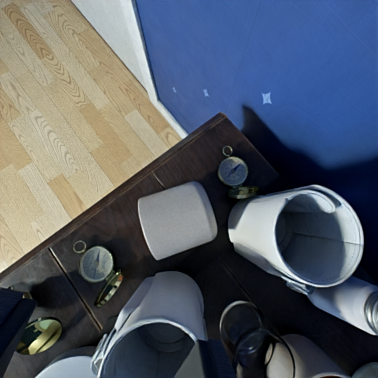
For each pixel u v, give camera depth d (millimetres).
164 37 457
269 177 316
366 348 270
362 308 199
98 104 882
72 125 857
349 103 218
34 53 923
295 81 255
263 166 319
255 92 327
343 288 223
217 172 311
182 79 519
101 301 241
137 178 309
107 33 826
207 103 490
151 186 306
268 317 274
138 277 279
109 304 270
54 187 799
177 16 368
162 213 220
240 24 268
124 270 280
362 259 378
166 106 793
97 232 289
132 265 282
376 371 257
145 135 859
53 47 934
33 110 864
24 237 756
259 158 322
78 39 948
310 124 278
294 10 204
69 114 867
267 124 354
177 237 220
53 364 226
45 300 268
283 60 250
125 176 819
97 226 291
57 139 841
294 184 405
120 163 830
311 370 200
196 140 324
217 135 327
